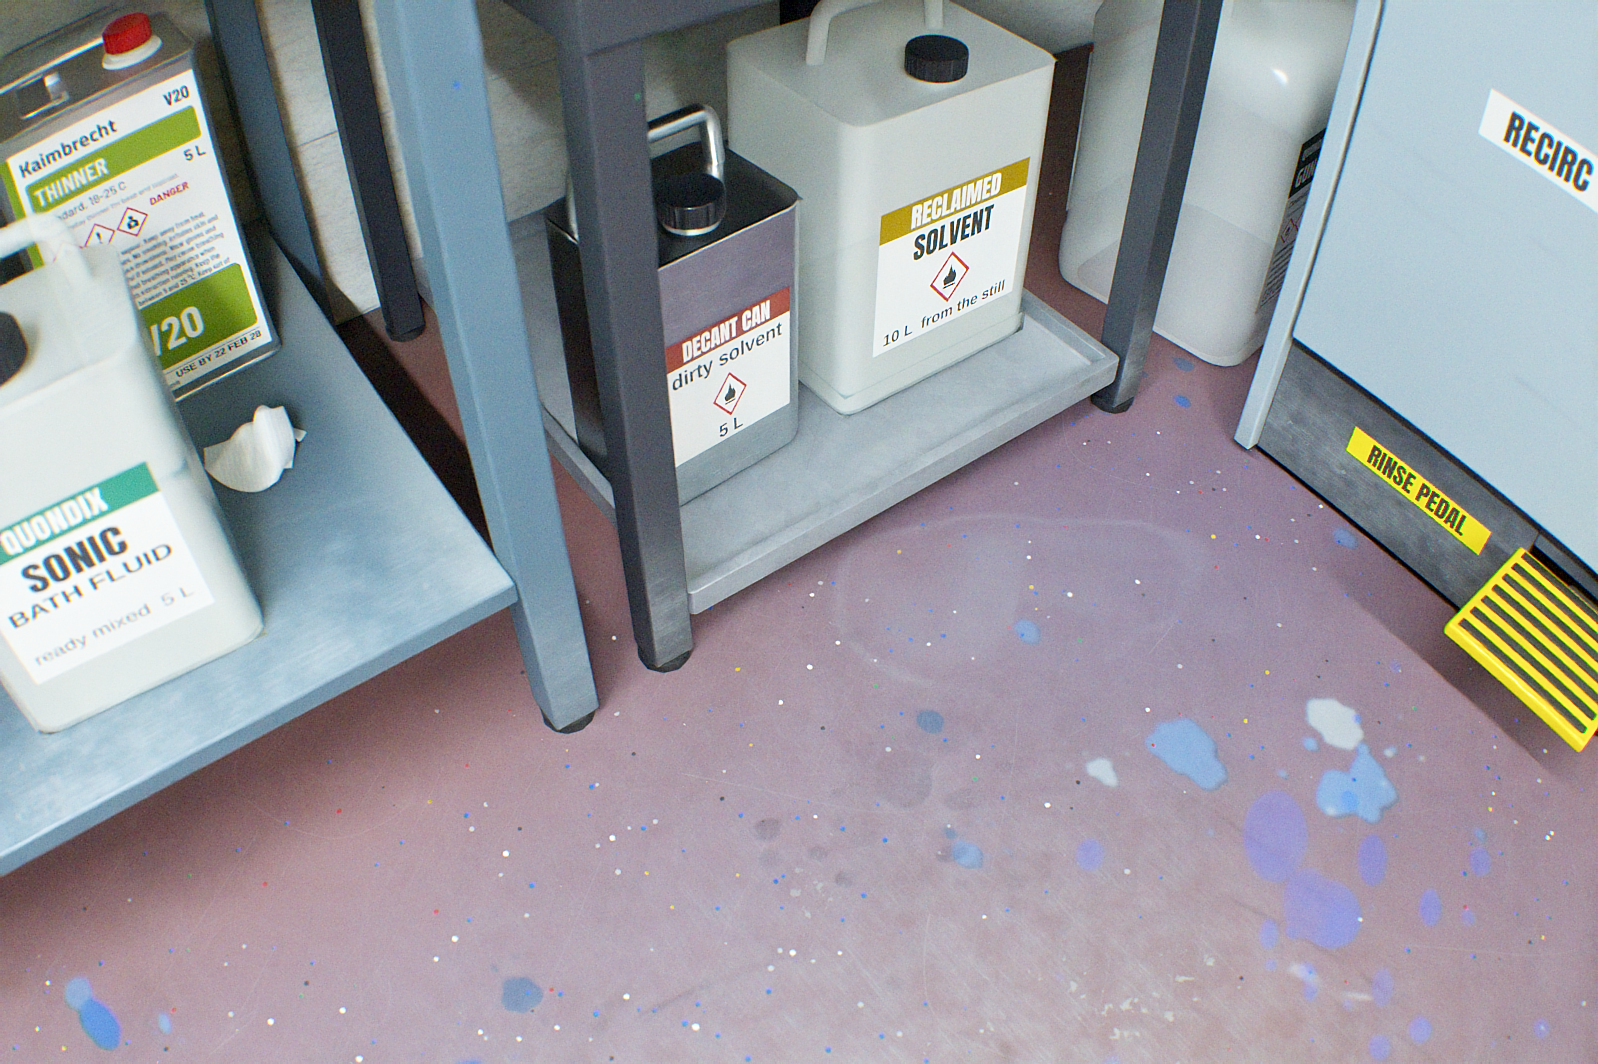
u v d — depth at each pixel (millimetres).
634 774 948
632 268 728
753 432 1068
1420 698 993
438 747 960
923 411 1149
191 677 770
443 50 555
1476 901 857
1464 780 935
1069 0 1724
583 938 854
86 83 773
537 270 1296
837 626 1049
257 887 867
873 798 936
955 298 1125
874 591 1075
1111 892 880
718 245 905
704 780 946
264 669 777
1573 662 832
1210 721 982
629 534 903
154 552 695
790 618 1054
